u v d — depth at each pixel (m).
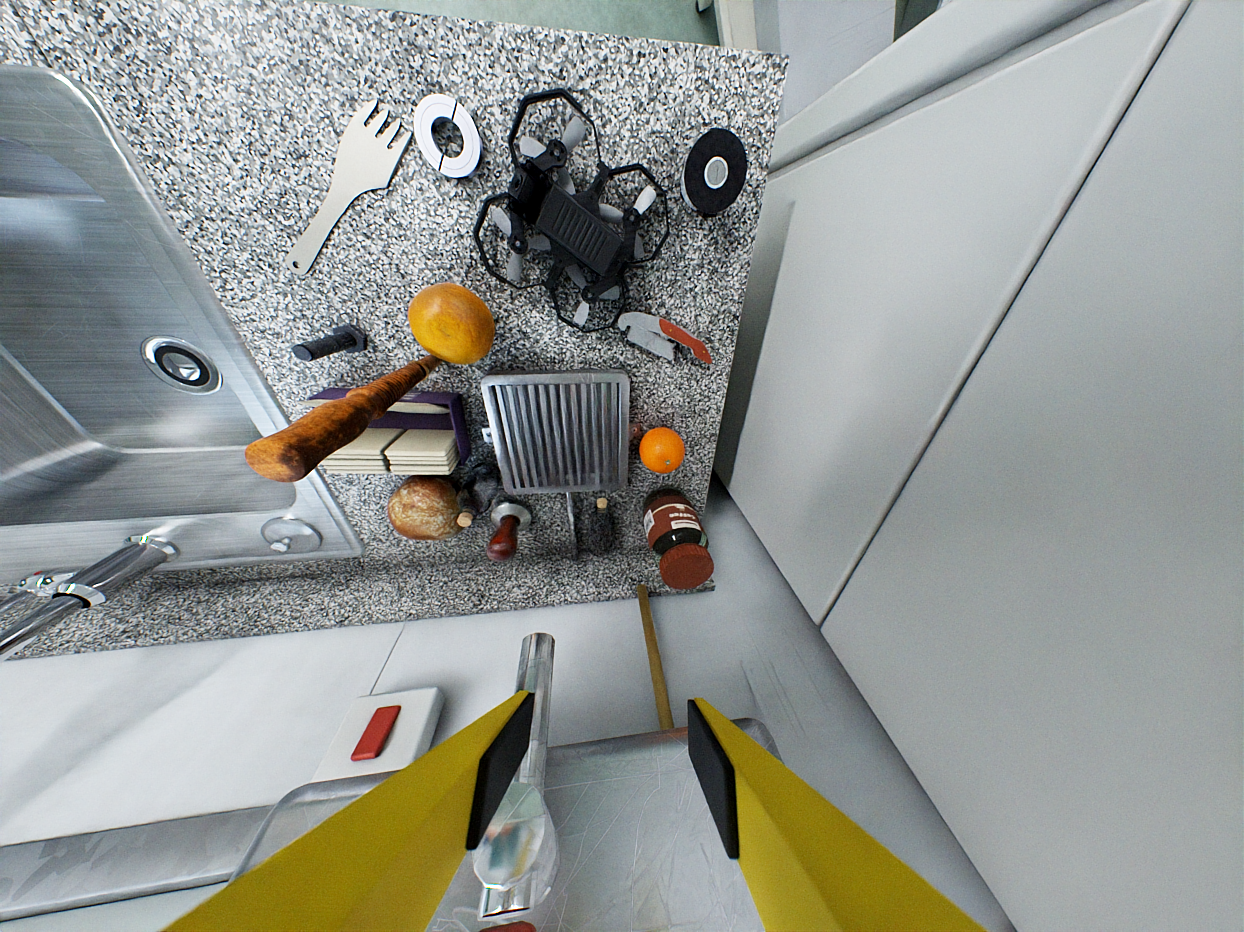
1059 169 0.190
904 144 0.279
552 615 0.462
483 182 0.283
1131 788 0.174
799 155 0.421
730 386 0.643
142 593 0.461
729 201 0.272
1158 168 0.157
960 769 0.258
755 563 0.553
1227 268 0.142
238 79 0.237
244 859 0.146
